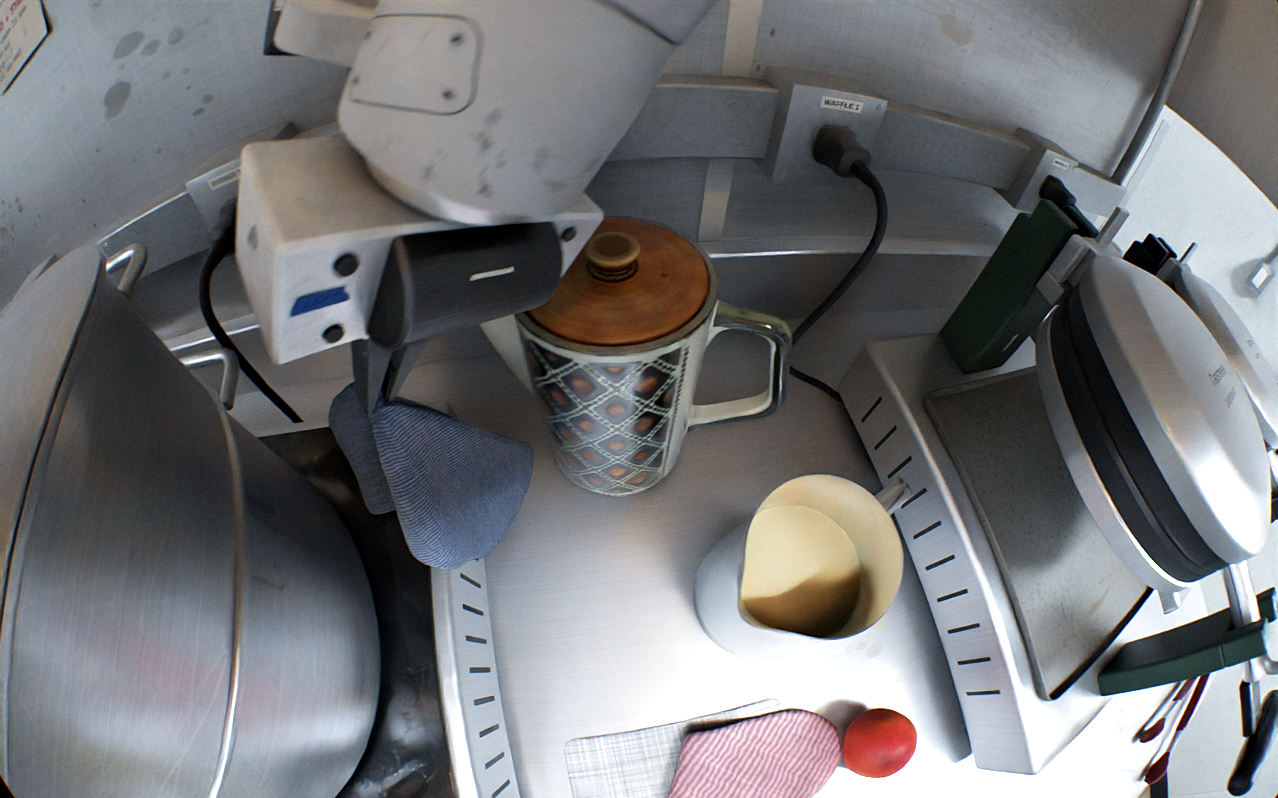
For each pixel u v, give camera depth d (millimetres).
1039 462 284
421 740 162
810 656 284
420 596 209
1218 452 88
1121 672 150
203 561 85
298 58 182
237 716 74
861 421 373
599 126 86
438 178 80
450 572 226
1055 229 215
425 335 106
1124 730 181
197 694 63
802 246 407
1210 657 78
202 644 72
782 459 384
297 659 116
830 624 227
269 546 126
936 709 248
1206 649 84
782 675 276
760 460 383
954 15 220
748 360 448
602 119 85
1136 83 230
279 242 66
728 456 384
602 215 156
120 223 184
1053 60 238
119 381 68
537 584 312
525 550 327
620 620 300
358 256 85
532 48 64
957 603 254
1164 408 112
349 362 399
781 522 266
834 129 262
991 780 197
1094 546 236
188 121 173
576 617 300
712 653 287
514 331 273
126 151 155
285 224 69
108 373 63
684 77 260
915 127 289
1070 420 173
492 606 299
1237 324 174
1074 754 187
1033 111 293
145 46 107
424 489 208
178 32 117
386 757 152
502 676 268
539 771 228
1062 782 173
